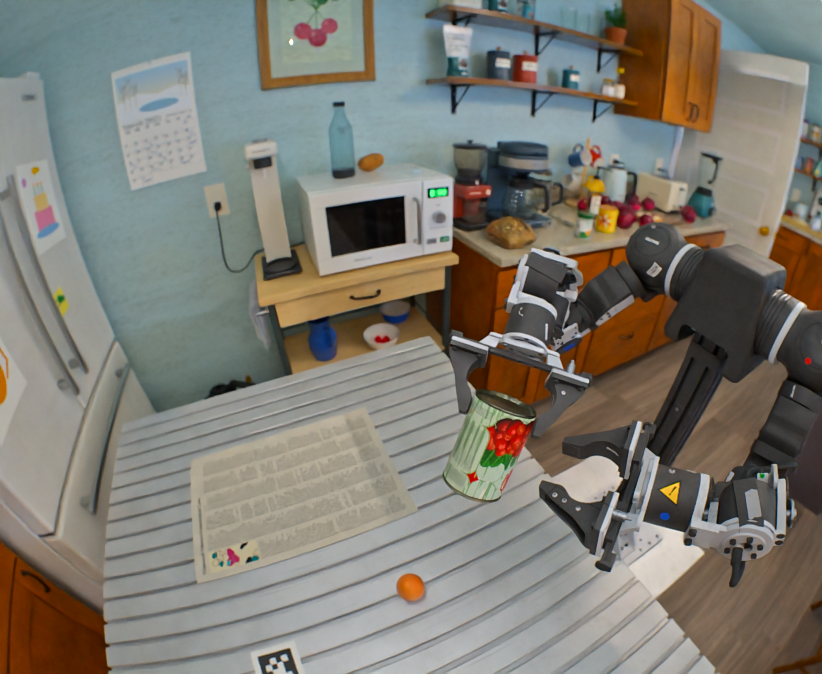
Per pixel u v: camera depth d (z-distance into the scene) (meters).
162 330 1.378
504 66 1.278
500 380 1.570
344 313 1.687
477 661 0.422
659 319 1.977
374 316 1.757
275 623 0.454
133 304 1.262
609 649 0.416
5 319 0.533
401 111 1.366
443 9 1.057
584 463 1.058
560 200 1.719
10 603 0.346
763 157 1.593
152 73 0.876
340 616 0.478
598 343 1.781
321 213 1.066
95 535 0.690
